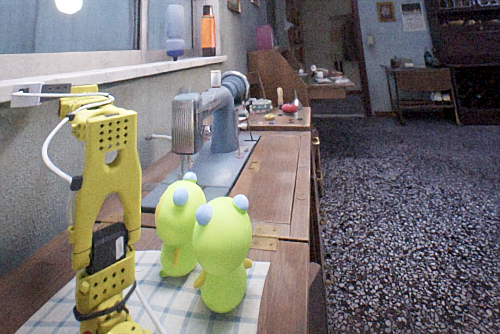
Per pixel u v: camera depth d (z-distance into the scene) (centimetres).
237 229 32.9
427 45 376.9
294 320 30.6
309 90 207.3
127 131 30.4
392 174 211.5
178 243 37.1
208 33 148.1
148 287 36.0
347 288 115.6
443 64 346.1
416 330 97.4
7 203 45.7
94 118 29.7
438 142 270.5
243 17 222.1
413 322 100.3
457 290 111.9
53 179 53.8
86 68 74.8
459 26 346.2
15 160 47.5
